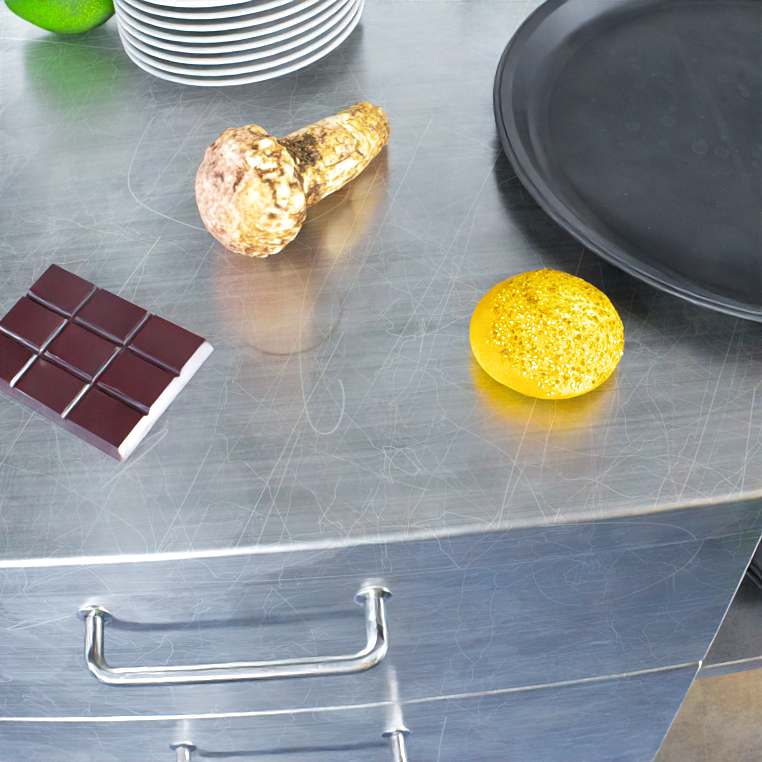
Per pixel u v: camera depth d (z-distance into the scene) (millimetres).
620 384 574
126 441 527
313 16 692
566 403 565
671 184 664
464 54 740
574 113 701
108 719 713
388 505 523
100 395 542
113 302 580
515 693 754
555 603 648
